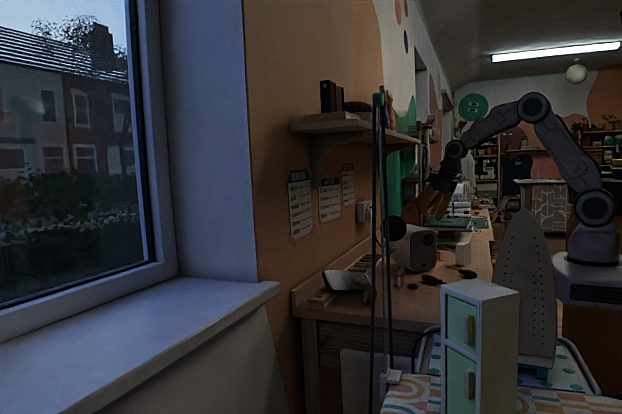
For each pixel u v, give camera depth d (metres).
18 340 0.637
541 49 5.775
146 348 0.600
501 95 7.923
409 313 1.006
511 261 0.668
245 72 0.881
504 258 0.673
